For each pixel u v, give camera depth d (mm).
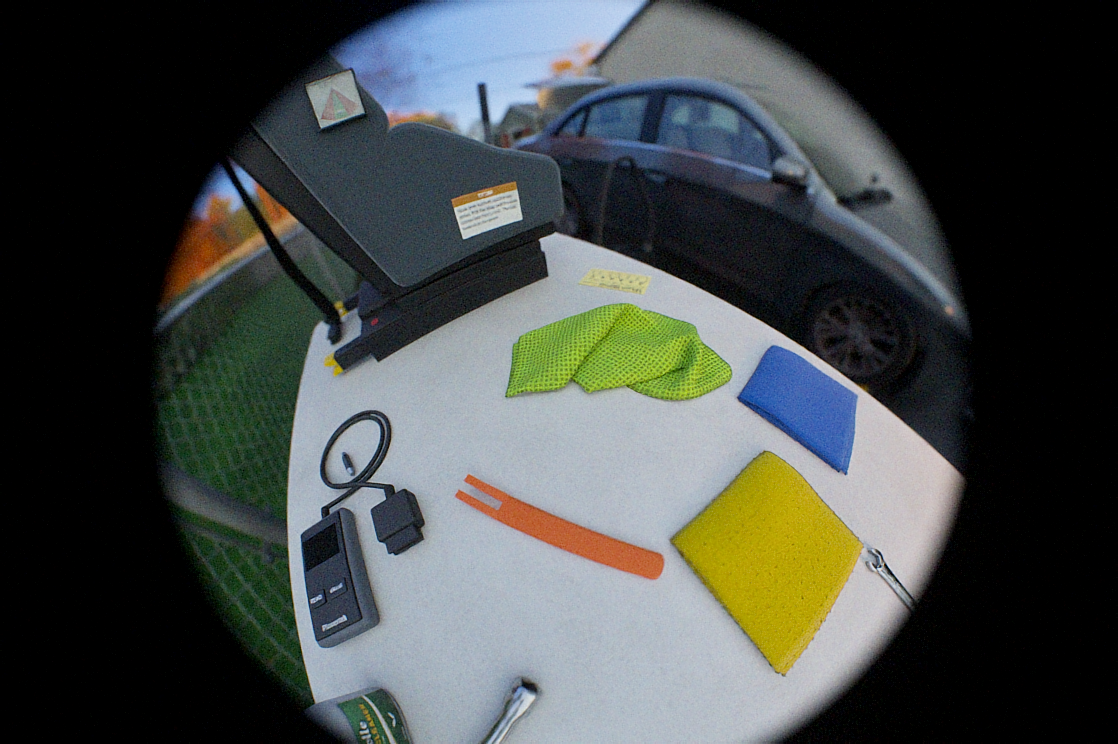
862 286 745
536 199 352
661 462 241
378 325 371
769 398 253
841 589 122
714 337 347
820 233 790
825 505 173
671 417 272
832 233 745
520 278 474
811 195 739
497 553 201
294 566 183
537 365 326
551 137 1774
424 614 166
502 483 245
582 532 202
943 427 739
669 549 188
